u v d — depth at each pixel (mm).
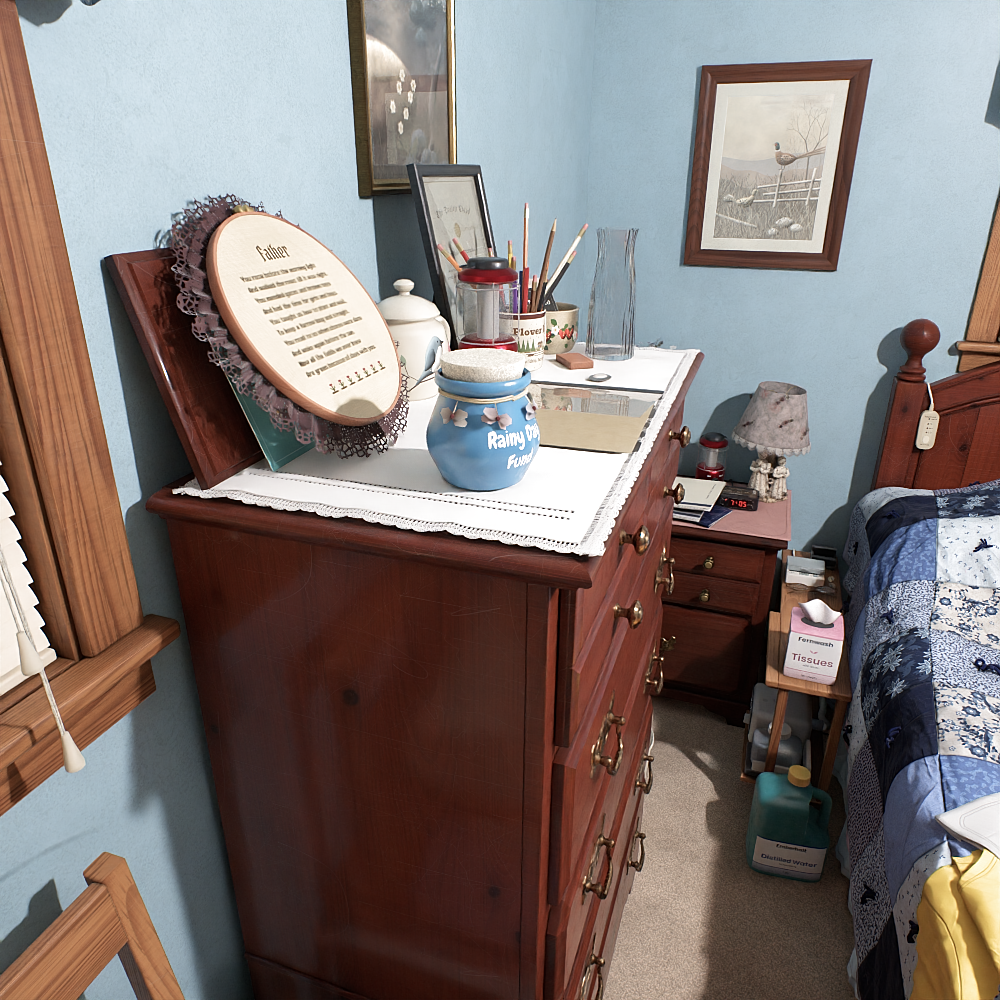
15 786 659
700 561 2124
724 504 2200
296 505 713
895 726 1447
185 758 887
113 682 710
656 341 2215
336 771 820
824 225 2087
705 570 2129
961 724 1343
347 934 923
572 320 1286
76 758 635
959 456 2126
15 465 645
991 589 1694
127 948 701
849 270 2118
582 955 1060
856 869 1465
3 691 663
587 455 841
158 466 784
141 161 712
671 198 2202
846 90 1958
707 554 2110
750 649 2194
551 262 2019
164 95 727
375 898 878
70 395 654
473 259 1049
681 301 2298
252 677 810
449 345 1114
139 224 719
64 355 644
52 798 714
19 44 571
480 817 772
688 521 2116
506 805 754
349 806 834
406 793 796
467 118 1390
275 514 705
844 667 1824
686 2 2015
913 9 1864
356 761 804
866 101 1964
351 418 790
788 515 2161
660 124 2142
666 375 1171
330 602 733
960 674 1463
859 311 2147
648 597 1205
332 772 823
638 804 1574
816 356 2228
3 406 623
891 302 2113
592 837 964
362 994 959
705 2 2001
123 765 795
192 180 775
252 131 850
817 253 2116
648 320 2351
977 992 927
